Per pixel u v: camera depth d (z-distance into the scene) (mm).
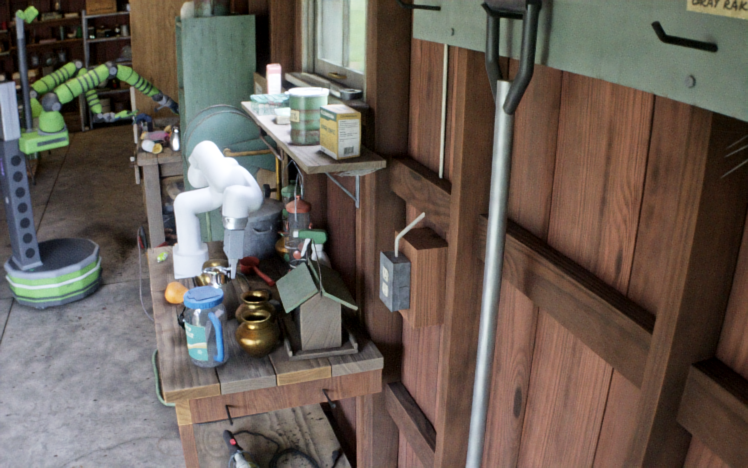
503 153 996
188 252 2335
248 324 1817
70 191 6215
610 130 989
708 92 654
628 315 953
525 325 1325
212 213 3436
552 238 1189
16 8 8349
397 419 2000
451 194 1346
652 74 731
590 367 1128
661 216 911
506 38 1022
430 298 1629
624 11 754
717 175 717
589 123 1035
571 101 1070
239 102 3249
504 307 1397
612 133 986
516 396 1395
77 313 3881
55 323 3758
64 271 3831
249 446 2502
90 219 5445
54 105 3468
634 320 939
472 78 1221
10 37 8416
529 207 1251
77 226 5288
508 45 1020
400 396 1992
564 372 1208
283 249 2409
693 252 751
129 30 9065
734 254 780
